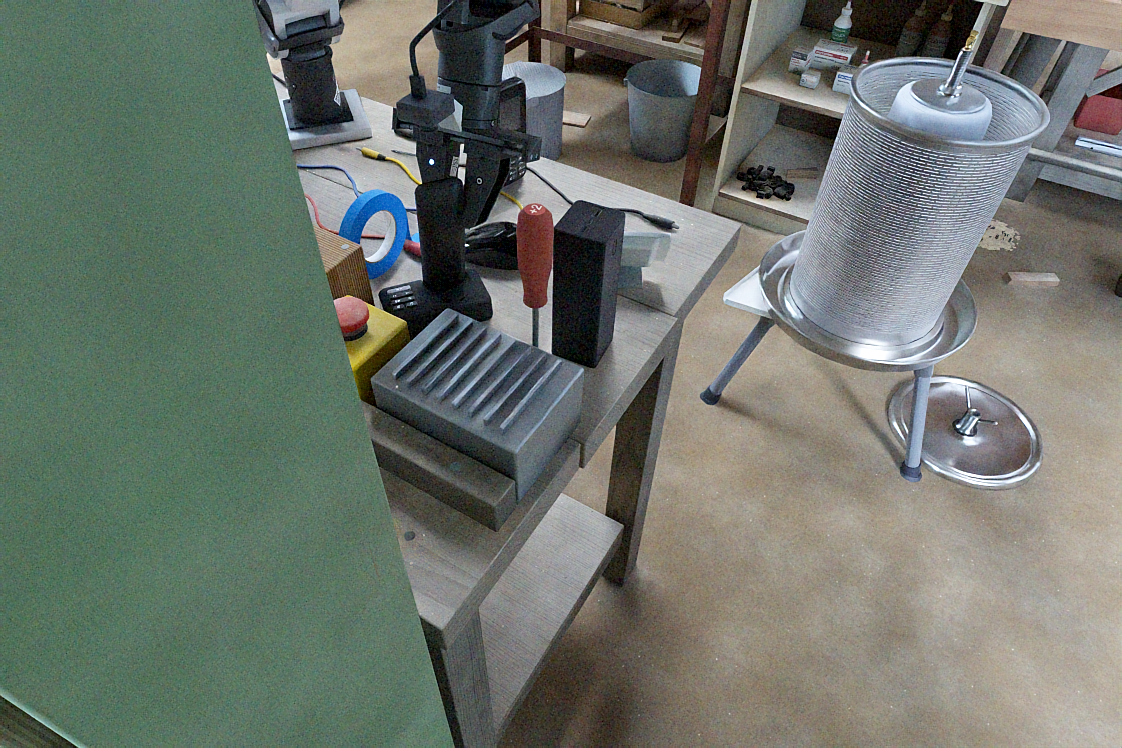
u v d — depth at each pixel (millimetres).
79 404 192
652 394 1065
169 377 215
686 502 1638
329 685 385
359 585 370
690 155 2301
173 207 194
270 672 329
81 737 242
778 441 1763
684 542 1567
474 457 602
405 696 491
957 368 1944
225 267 216
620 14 2924
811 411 1831
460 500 595
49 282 173
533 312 659
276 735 357
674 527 1593
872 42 2320
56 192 166
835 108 2004
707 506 1631
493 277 827
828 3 2325
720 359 1954
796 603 1474
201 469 241
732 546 1562
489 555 584
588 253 629
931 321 1506
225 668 297
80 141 166
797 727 1310
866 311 1461
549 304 796
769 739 1295
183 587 256
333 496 316
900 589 1499
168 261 199
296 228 235
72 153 166
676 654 1398
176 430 225
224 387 235
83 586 217
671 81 2664
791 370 1929
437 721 575
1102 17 1538
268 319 240
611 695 1344
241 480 260
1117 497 1666
